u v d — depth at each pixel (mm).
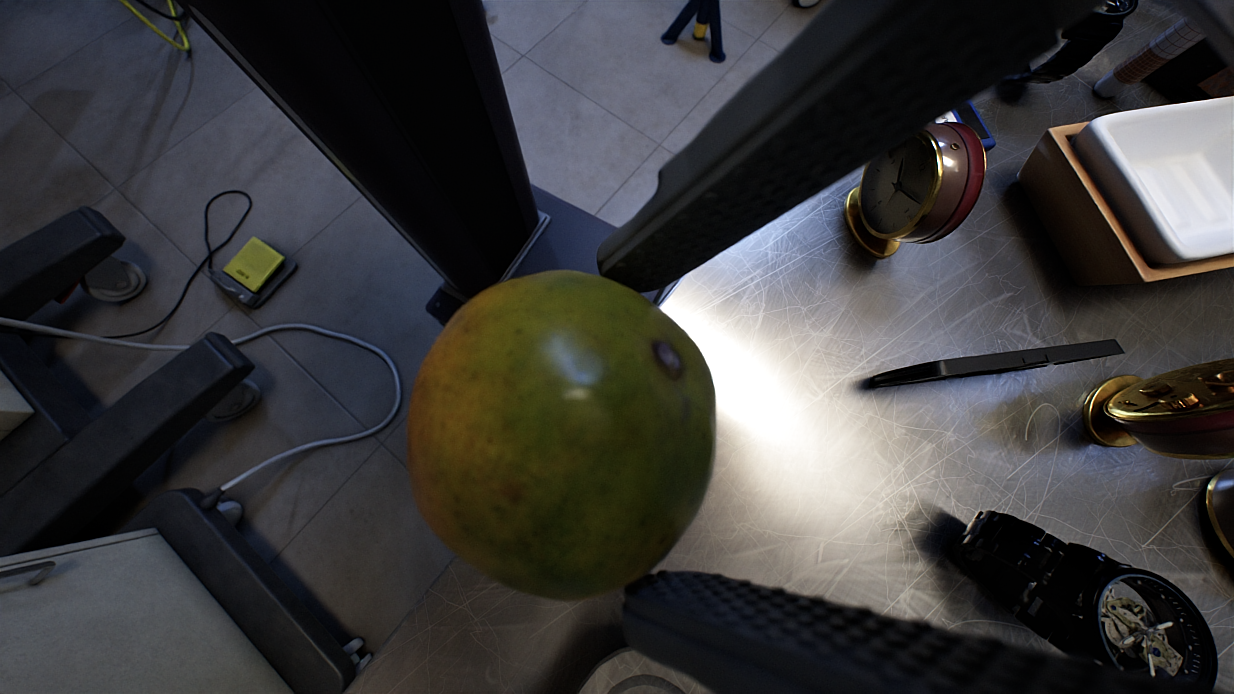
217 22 289
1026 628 185
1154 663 140
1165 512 201
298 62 322
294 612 762
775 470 204
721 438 208
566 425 69
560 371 72
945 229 200
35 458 780
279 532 948
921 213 194
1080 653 143
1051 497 202
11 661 508
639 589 87
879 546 194
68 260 928
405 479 986
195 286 1126
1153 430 181
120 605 640
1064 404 216
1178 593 143
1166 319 231
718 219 92
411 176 488
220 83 1339
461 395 73
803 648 57
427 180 516
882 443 209
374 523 957
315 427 1019
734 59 1404
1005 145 266
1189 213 227
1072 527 198
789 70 68
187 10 298
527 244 896
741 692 60
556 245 910
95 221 960
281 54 312
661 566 190
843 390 216
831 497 200
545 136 1295
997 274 238
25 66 1347
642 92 1355
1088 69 287
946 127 192
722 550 193
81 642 570
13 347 882
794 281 235
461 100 500
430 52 425
